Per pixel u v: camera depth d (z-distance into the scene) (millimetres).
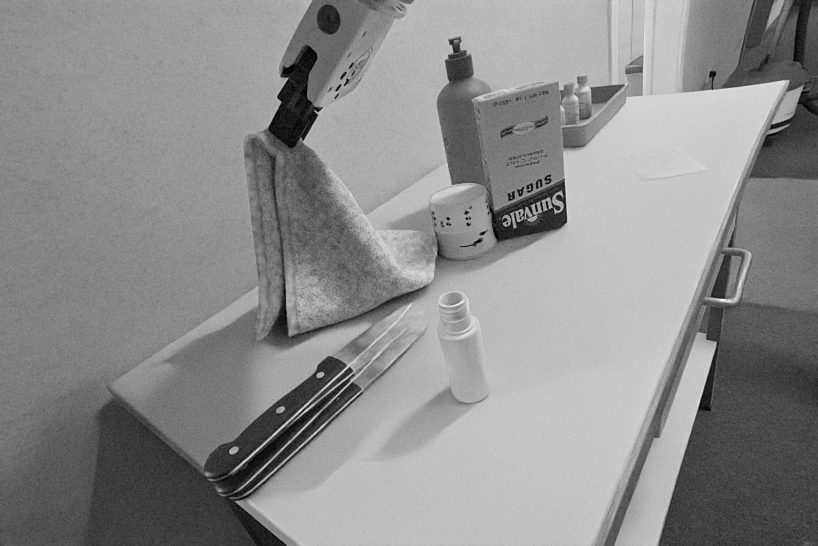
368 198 792
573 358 385
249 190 473
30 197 443
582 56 1414
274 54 615
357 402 398
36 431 478
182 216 554
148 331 544
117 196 497
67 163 460
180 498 608
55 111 448
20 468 476
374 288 493
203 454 386
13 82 428
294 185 498
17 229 440
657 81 2471
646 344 381
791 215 2018
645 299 430
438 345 439
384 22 399
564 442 319
